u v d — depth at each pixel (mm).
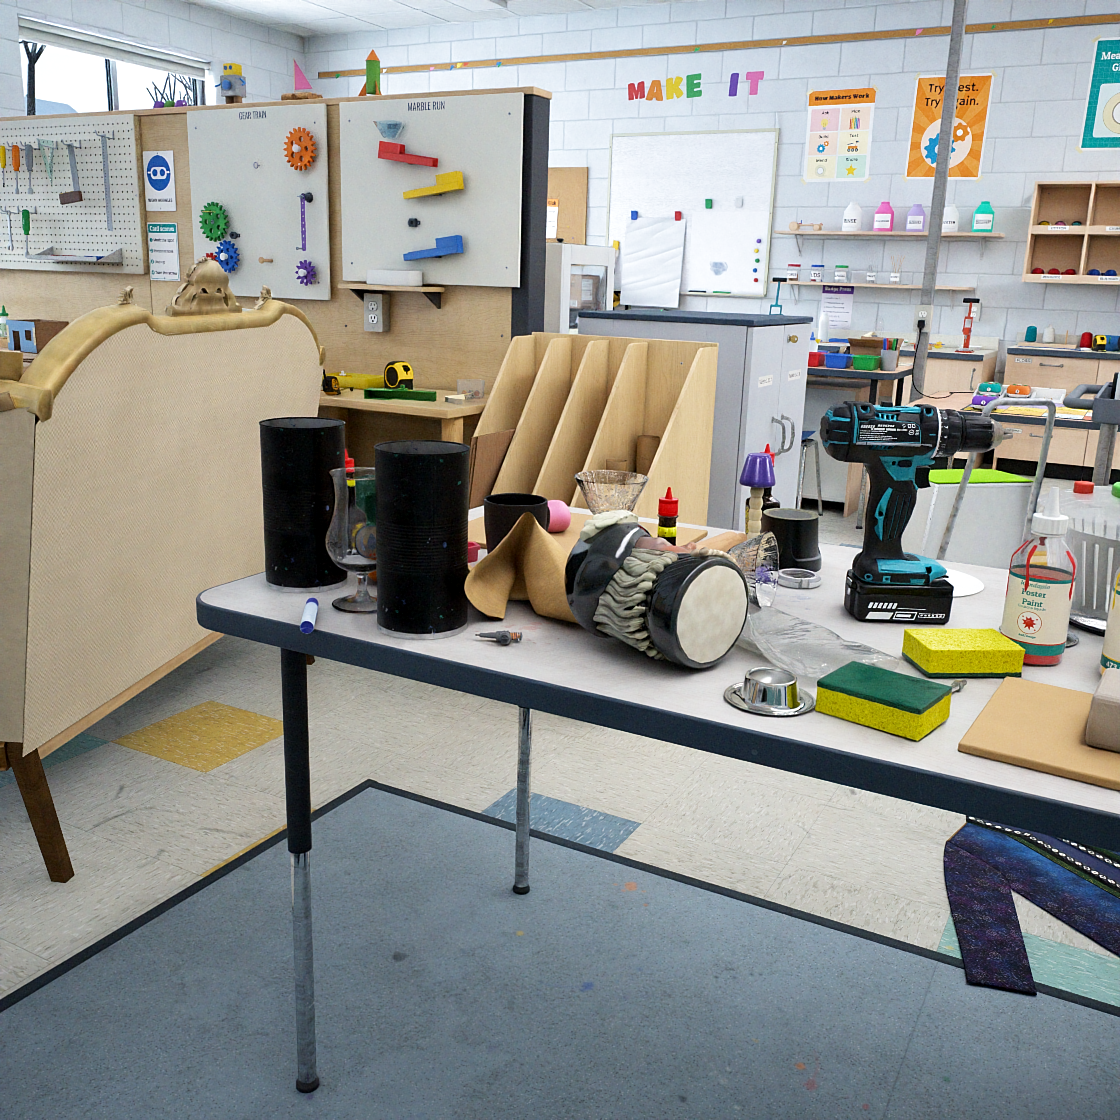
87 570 1946
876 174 6956
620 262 7903
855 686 975
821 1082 1516
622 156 7728
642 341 3021
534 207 3169
